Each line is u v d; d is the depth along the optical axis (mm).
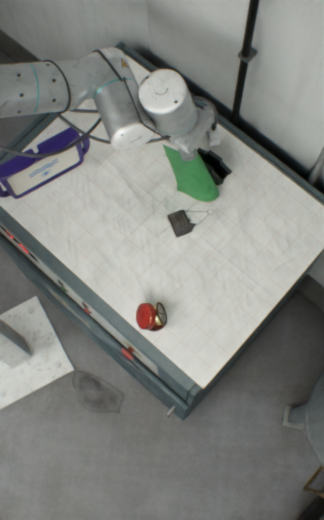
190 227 1743
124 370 2631
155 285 1705
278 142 1874
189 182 1711
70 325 2696
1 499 2469
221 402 2579
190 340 1656
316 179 1797
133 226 1760
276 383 2598
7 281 2764
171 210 1772
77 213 1776
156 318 1612
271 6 1403
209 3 1570
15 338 2435
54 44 2568
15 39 2869
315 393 2059
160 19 1809
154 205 1778
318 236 1738
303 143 1773
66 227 1763
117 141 1275
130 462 2510
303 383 2594
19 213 1780
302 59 1476
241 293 1693
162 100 1226
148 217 1767
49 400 2597
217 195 1727
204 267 1718
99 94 1288
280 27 1441
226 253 1729
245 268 1714
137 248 1739
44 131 1861
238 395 2586
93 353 2656
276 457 2502
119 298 1696
